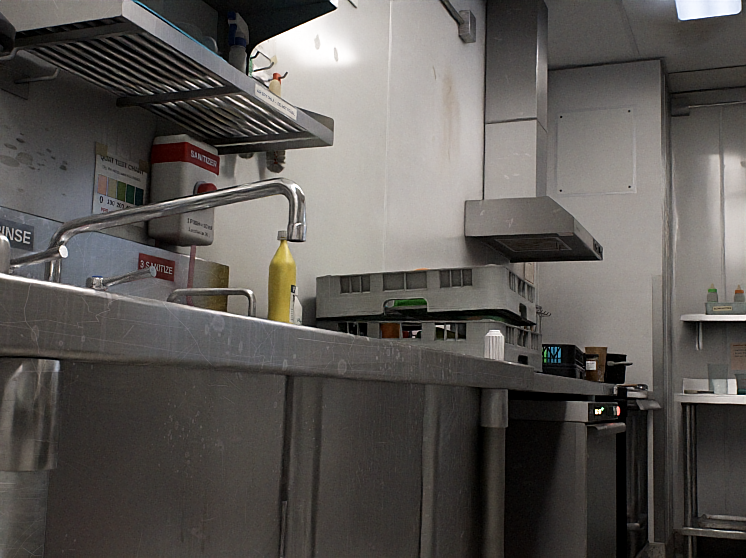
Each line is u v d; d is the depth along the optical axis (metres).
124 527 0.673
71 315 0.550
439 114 3.487
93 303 0.569
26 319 0.516
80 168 1.605
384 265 2.927
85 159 1.617
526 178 3.970
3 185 1.438
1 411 0.525
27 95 1.483
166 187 1.764
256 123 1.838
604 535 2.777
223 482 0.800
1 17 0.845
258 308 2.176
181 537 0.740
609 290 4.813
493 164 4.034
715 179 5.256
